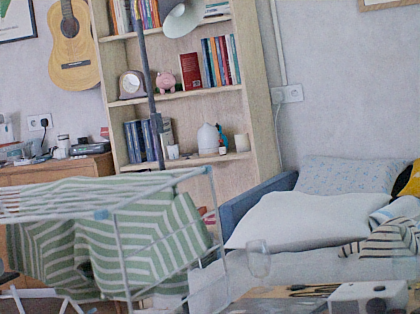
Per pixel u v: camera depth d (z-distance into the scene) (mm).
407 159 4535
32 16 5323
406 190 4208
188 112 5015
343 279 3228
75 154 5013
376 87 4615
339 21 4637
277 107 4839
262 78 4771
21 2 5353
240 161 4939
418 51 4502
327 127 4749
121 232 2612
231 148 4948
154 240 2579
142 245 2596
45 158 5116
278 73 4808
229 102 4912
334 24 4650
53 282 2718
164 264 2572
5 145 5184
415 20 4484
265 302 3018
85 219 2643
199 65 4947
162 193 2591
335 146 4747
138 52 5079
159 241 2349
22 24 5373
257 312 2921
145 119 4972
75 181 2712
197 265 3993
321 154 4784
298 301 2966
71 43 5141
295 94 4796
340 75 4679
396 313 2675
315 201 3973
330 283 3202
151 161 4965
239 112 4898
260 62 4768
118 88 5009
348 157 4729
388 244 3258
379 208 3890
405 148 4603
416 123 4562
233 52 4663
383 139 4641
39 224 2753
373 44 4587
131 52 5096
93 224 2633
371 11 4564
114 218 2177
